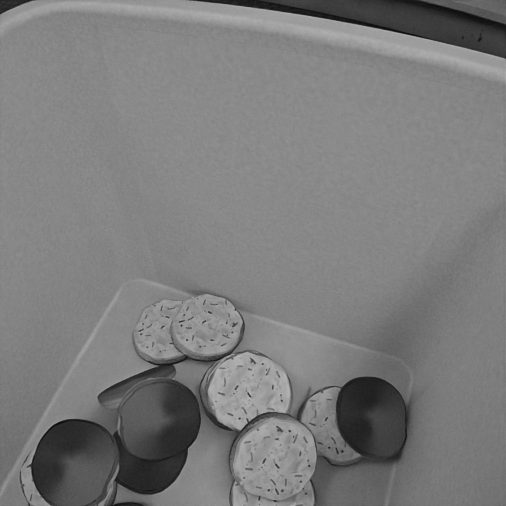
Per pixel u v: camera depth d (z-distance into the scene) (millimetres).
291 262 396
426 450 311
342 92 261
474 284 320
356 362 454
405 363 450
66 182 370
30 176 325
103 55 300
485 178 268
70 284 411
